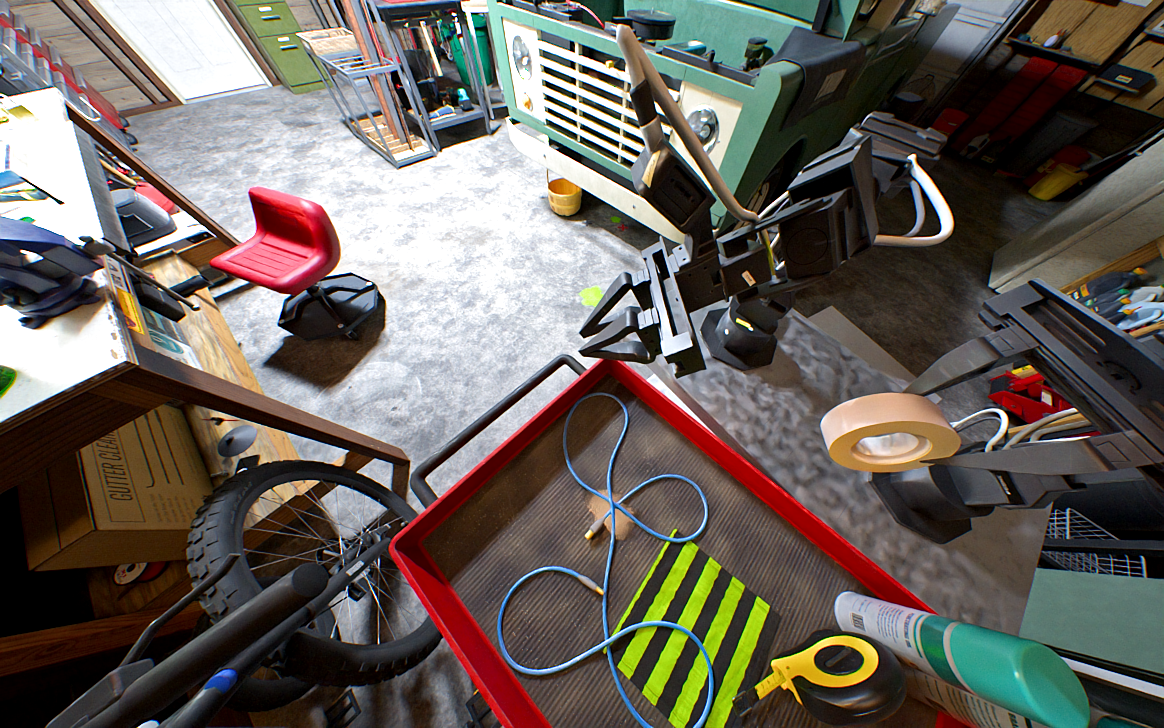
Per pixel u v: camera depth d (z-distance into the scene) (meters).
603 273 1.947
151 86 2.633
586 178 1.625
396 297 1.701
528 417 1.390
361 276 1.765
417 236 1.994
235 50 2.869
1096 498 1.088
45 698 0.614
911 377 1.699
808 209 0.178
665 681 0.348
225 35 2.771
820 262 0.193
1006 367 1.816
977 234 2.657
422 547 0.398
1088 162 3.126
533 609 0.374
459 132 2.846
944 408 1.613
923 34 2.027
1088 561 1.031
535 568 0.397
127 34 2.394
